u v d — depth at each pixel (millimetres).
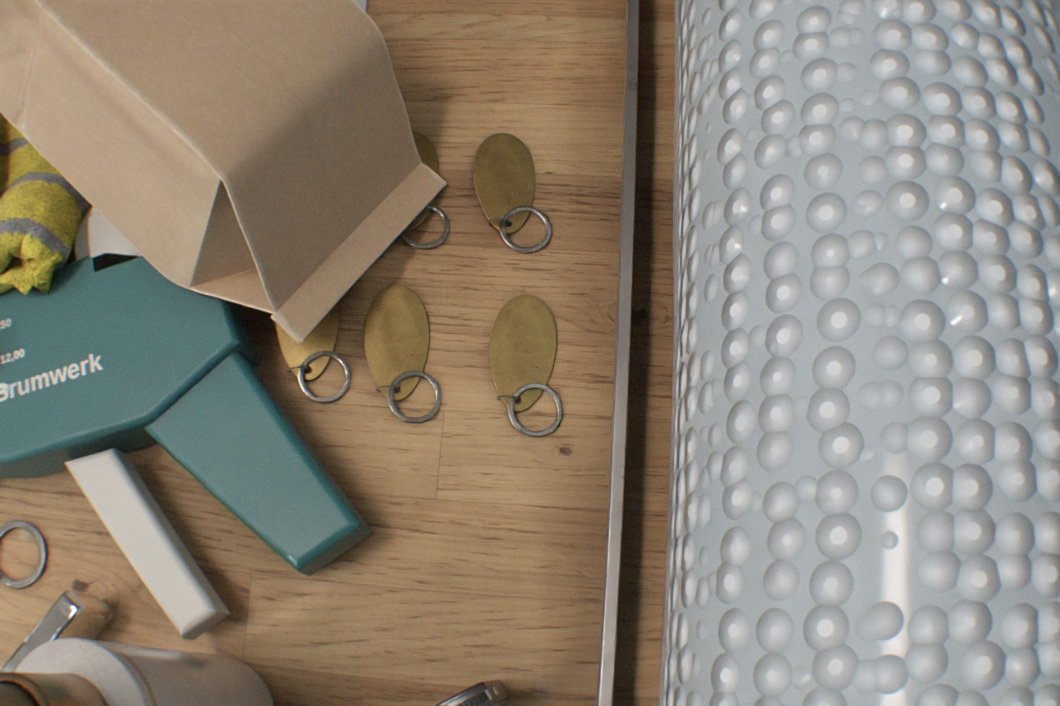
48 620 389
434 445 452
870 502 243
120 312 439
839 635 236
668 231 485
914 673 224
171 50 368
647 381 459
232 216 395
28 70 376
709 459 289
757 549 261
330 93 414
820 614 241
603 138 503
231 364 433
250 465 417
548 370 461
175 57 368
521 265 481
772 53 307
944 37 281
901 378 250
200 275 428
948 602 227
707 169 324
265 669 419
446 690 414
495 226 484
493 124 508
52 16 342
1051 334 250
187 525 442
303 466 417
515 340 464
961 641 223
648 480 443
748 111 309
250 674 404
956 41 281
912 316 255
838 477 250
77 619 393
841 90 286
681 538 299
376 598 429
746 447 274
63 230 441
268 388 451
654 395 457
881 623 232
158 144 367
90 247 451
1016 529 230
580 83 515
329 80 413
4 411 424
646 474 444
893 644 228
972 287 253
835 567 243
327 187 427
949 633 224
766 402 273
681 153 356
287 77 396
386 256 485
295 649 422
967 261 256
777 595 251
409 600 428
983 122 271
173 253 419
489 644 421
